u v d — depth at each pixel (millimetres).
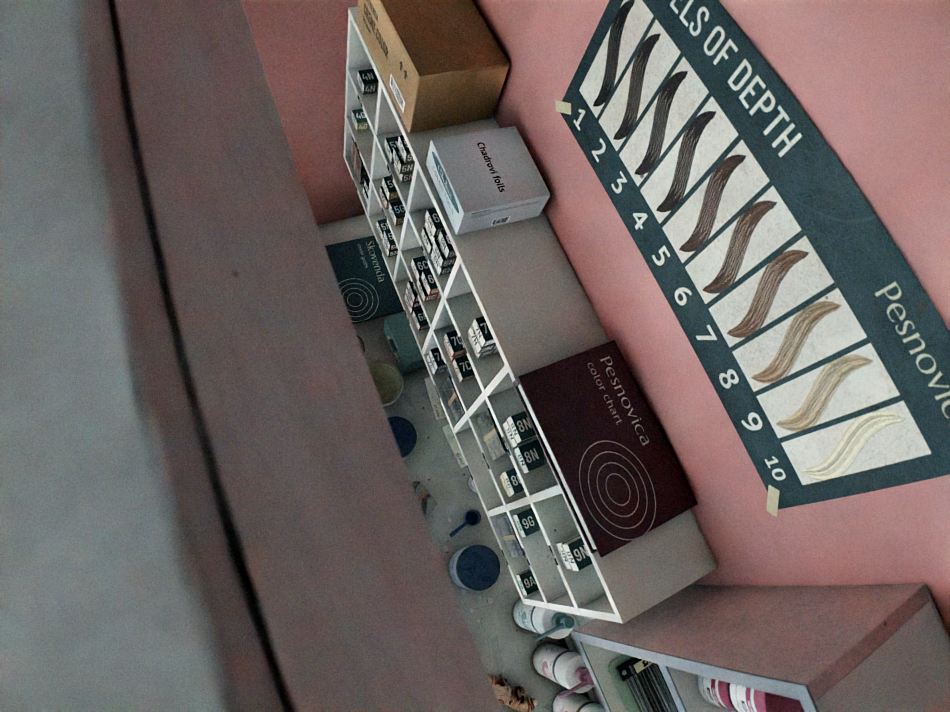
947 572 459
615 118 716
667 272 715
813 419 566
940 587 469
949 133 372
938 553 465
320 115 1350
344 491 171
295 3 1039
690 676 637
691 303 691
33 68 106
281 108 1276
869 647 445
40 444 81
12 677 68
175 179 154
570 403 798
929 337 429
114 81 136
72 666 71
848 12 411
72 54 109
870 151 434
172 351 119
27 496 78
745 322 618
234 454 126
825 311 518
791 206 520
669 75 609
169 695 73
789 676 449
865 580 551
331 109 1347
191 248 147
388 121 1094
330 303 239
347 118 1302
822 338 530
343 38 1165
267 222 209
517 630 1431
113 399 87
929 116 381
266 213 212
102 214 98
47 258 92
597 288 878
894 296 449
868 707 424
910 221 420
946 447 437
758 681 477
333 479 168
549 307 883
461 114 960
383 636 151
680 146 629
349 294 1655
